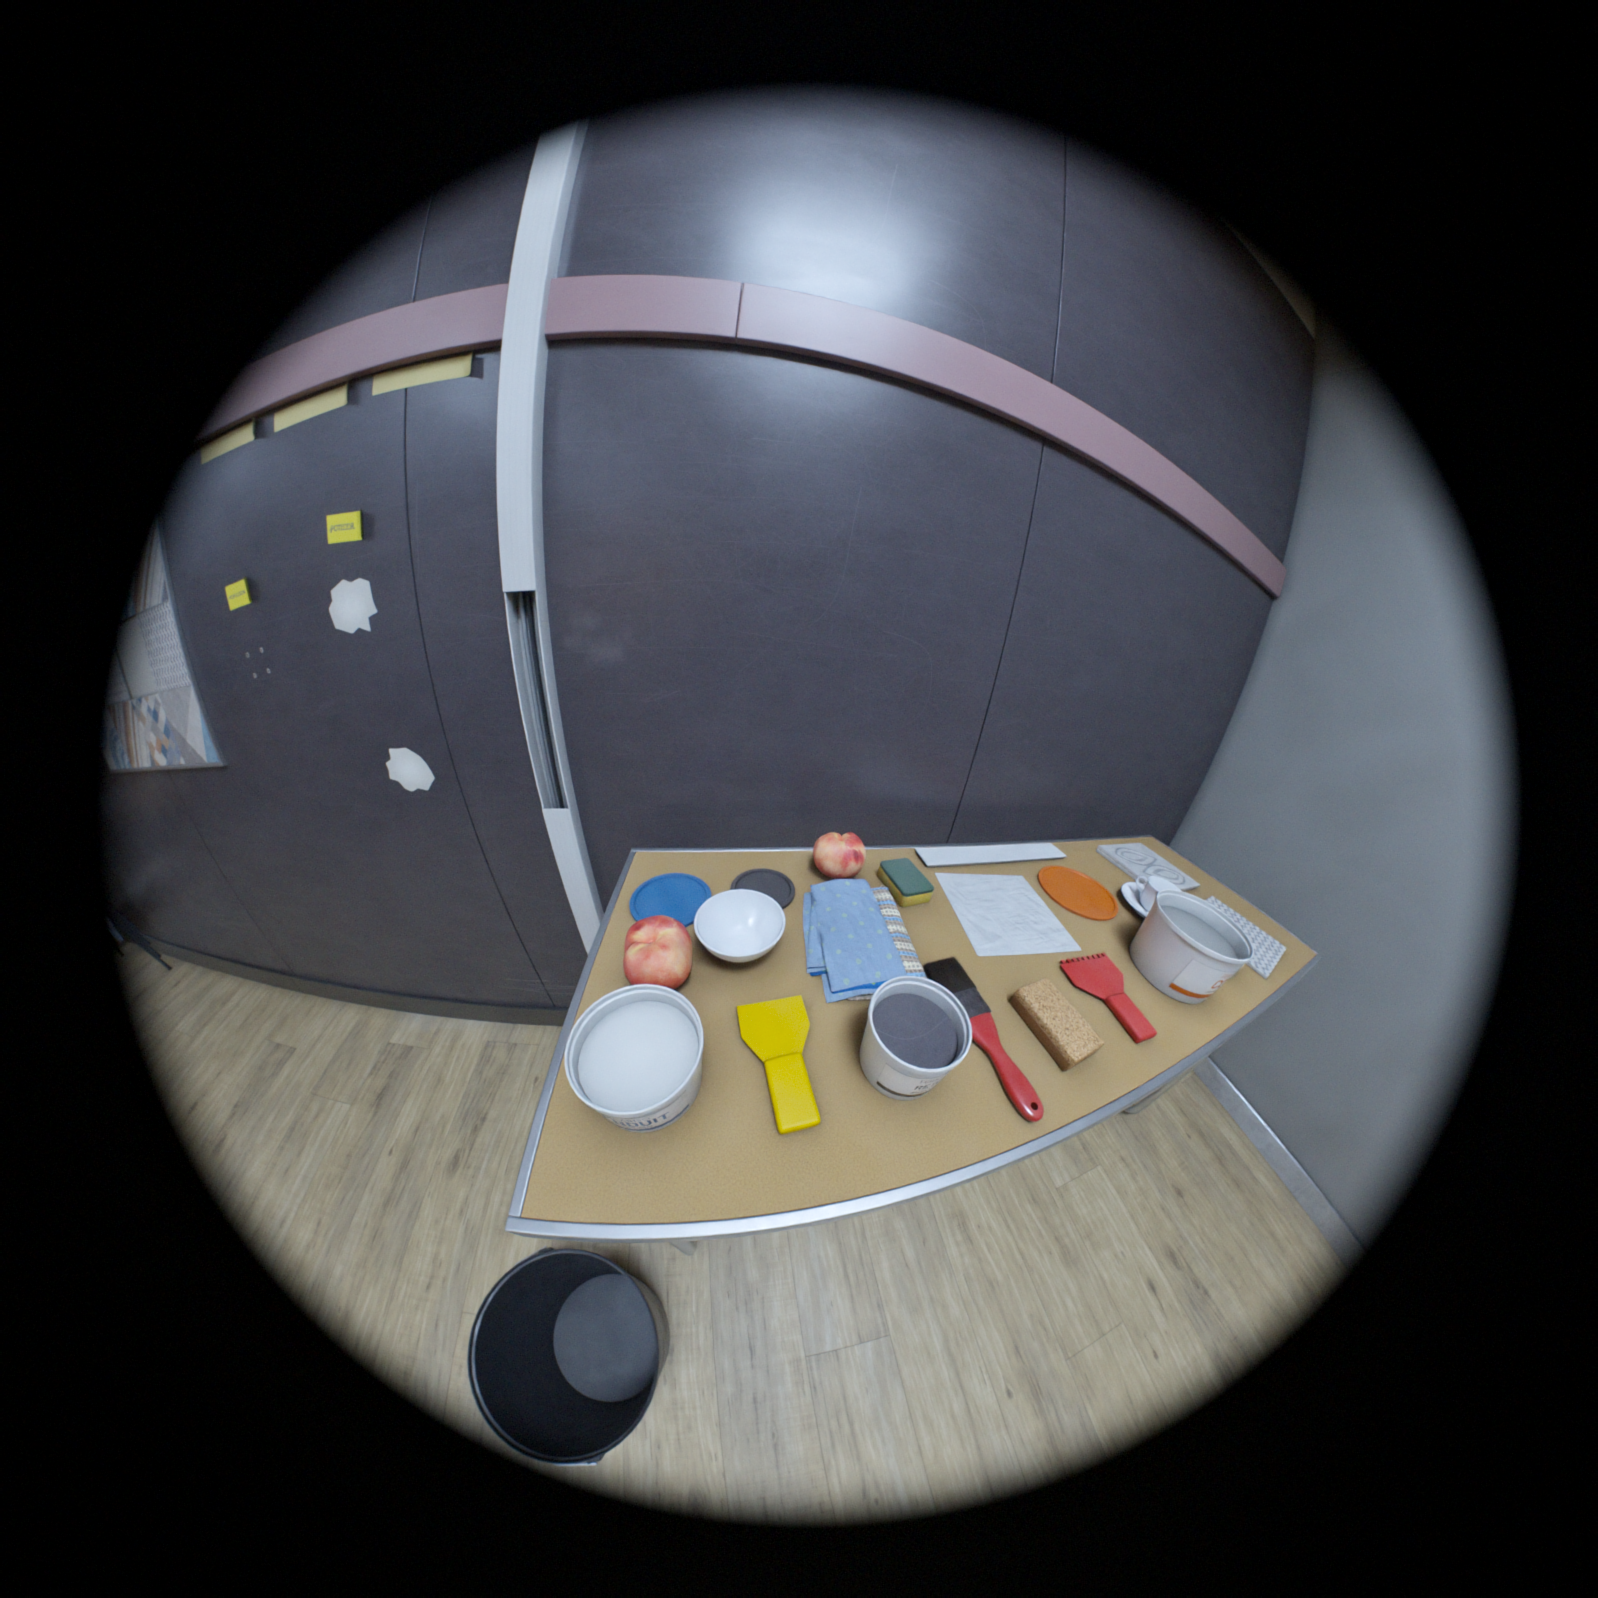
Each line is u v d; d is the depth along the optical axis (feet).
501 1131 2.275
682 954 1.257
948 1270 1.815
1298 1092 1.927
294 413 0.736
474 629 1.652
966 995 1.368
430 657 1.648
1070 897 2.088
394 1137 1.873
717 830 2.566
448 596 1.532
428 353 0.872
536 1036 3.146
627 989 1.059
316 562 1.184
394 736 1.782
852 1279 1.786
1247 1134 2.257
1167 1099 2.853
